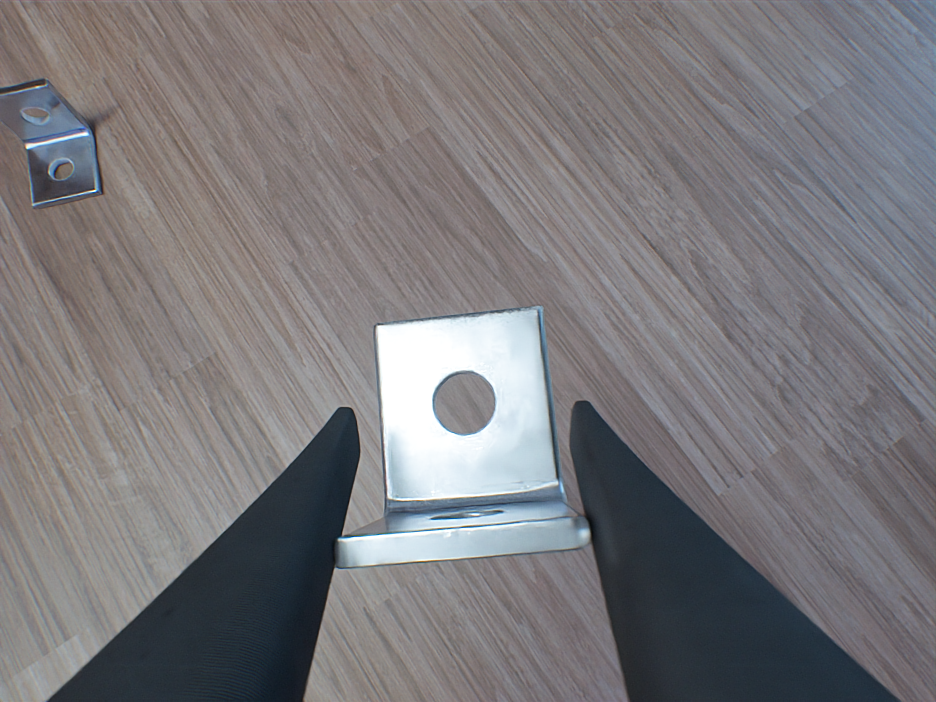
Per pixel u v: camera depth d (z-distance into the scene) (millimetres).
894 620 323
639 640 74
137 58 410
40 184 381
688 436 347
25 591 325
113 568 328
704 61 411
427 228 379
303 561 86
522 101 403
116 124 398
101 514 336
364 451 344
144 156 392
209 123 398
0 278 370
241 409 350
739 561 80
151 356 358
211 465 342
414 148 394
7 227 379
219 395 352
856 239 378
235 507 337
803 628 70
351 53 412
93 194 382
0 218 381
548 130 397
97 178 384
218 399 352
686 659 68
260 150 393
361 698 313
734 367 357
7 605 324
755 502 338
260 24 418
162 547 331
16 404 351
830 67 410
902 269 373
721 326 364
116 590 326
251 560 83
